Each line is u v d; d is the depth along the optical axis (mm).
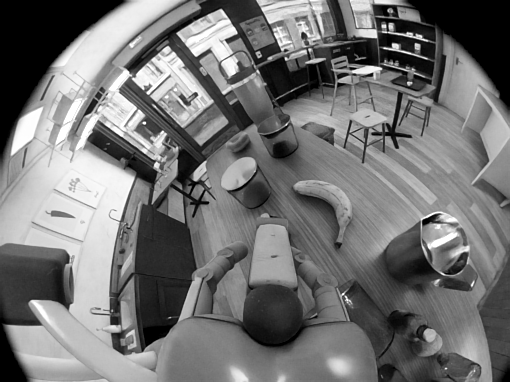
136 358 216
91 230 1036
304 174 336
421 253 111
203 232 2041
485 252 456
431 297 148
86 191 1064
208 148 2676
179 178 2901
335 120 1674
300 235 292
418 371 112
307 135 378
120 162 1796
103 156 1467
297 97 2336
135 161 2038
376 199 243
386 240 215
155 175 2508
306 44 1267
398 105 825
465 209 655
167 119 1782
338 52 1239
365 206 250
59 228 636
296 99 2315
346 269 234
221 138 2620
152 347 286
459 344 85
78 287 686
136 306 782
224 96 1943
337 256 248
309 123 1378
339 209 243
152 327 837
